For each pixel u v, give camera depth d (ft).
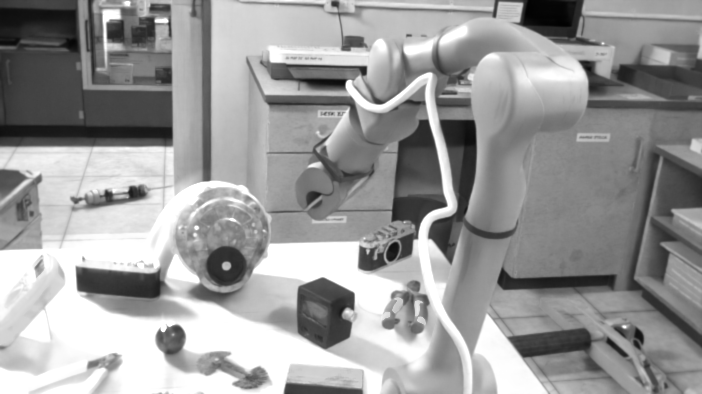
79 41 14.054
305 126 8.235
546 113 1.973
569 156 9.053
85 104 14.405
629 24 10.976
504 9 9.640
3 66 13.870
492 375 2.643
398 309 3.921
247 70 10.055
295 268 4.400
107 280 3.900
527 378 3.491
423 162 11.063
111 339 3.569
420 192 11.225
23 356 3.392
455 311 2.394
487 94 2.004
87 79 14.264
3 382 3.204
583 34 10.881
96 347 3.497
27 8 13.672
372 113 2.808
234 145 10.379
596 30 10.901
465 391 2.484
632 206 9.495
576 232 9.457
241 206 3.975
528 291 9.826
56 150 13.927
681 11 11.076
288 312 3.916
